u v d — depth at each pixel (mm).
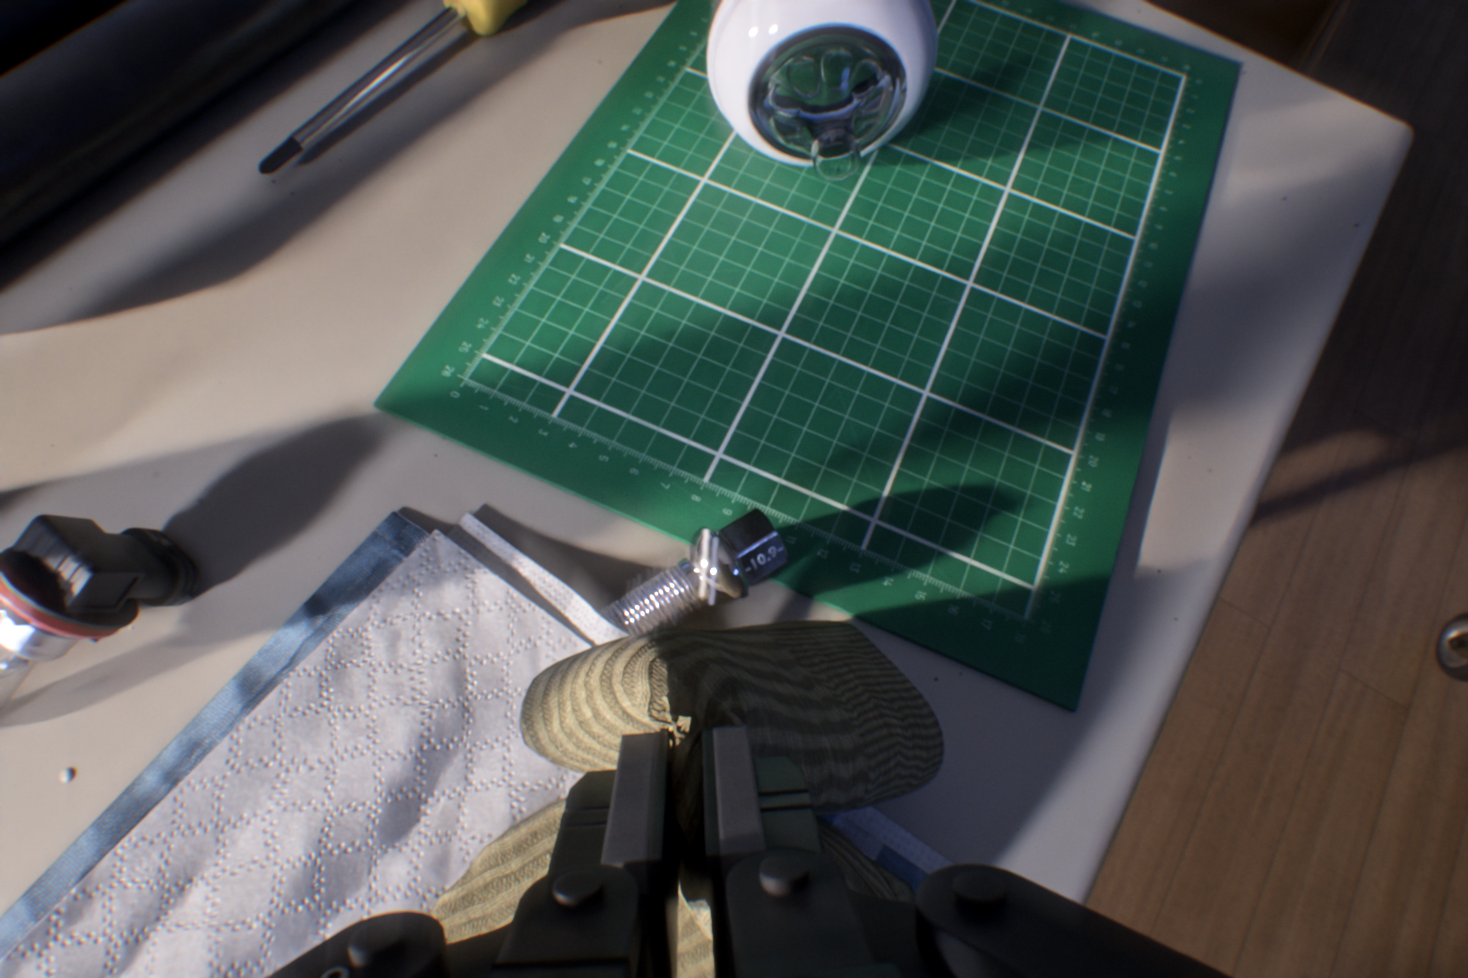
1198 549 283
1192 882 839
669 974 103
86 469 262
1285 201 357
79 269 292
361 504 265
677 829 129
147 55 292
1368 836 873
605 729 154
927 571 269
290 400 278
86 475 261
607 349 294
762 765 130
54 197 285
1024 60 377
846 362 300
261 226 306
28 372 274
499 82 347
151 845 216
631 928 88
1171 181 353
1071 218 339
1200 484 294
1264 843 861
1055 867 237
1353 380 1126
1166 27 400
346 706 235
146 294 290
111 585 221
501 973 82
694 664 148
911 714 209
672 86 351
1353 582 997
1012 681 256
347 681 238
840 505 276
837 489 279
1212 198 354
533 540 265
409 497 267
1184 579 278
